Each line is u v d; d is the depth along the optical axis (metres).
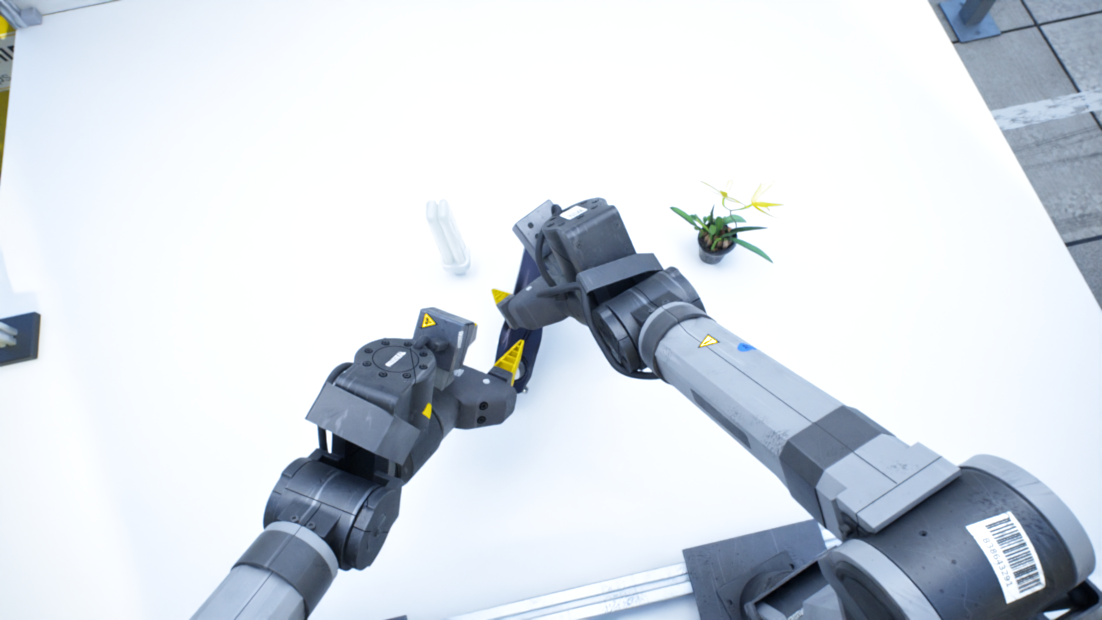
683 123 0.921
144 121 0.965
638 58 0.965
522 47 0.982
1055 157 1.837
